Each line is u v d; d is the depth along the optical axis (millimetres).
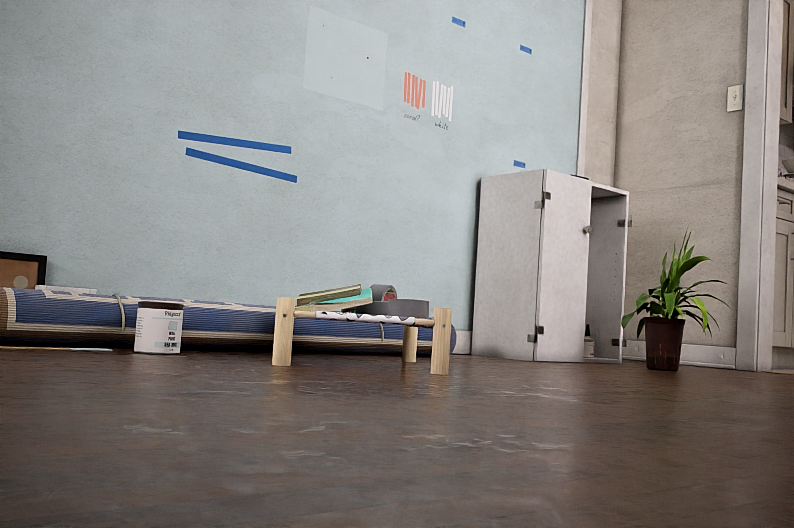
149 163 2284
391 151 2874
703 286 3476
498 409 1122
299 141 2618
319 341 2367
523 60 3350
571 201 2973
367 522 455
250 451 660
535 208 2902
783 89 4425
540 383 1717
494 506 516
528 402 1258
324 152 2682
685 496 590
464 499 531
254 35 2512
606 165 3861
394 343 2557
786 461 800
